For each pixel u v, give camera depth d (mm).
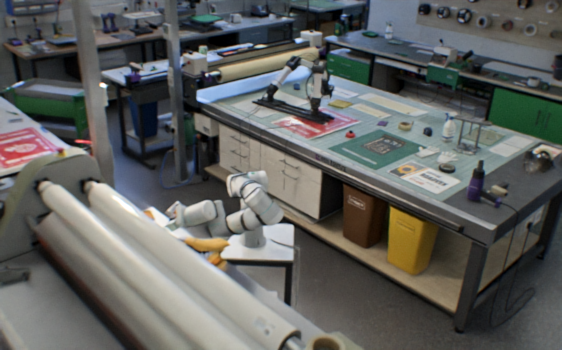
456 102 6702
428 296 3602
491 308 3742
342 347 1533
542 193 3379
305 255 4254
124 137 5807
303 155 3941
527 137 4168
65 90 5465
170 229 2770
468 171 3619
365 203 3891
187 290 2137
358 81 6931
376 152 3853
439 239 4213
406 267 3809
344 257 4241
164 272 2236
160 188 5177
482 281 3755
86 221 2255
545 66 5959
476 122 3775
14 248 2654
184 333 1764
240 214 2551
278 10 9212
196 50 7958
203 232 4515
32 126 4151
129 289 2071
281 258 2894
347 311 3684
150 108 5584
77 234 2384
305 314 3649
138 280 1948
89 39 2941
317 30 9002
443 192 3349
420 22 6909
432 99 6804
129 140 6173
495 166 3697
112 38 6740
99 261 2227
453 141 4069
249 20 8308
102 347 2128
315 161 3861
